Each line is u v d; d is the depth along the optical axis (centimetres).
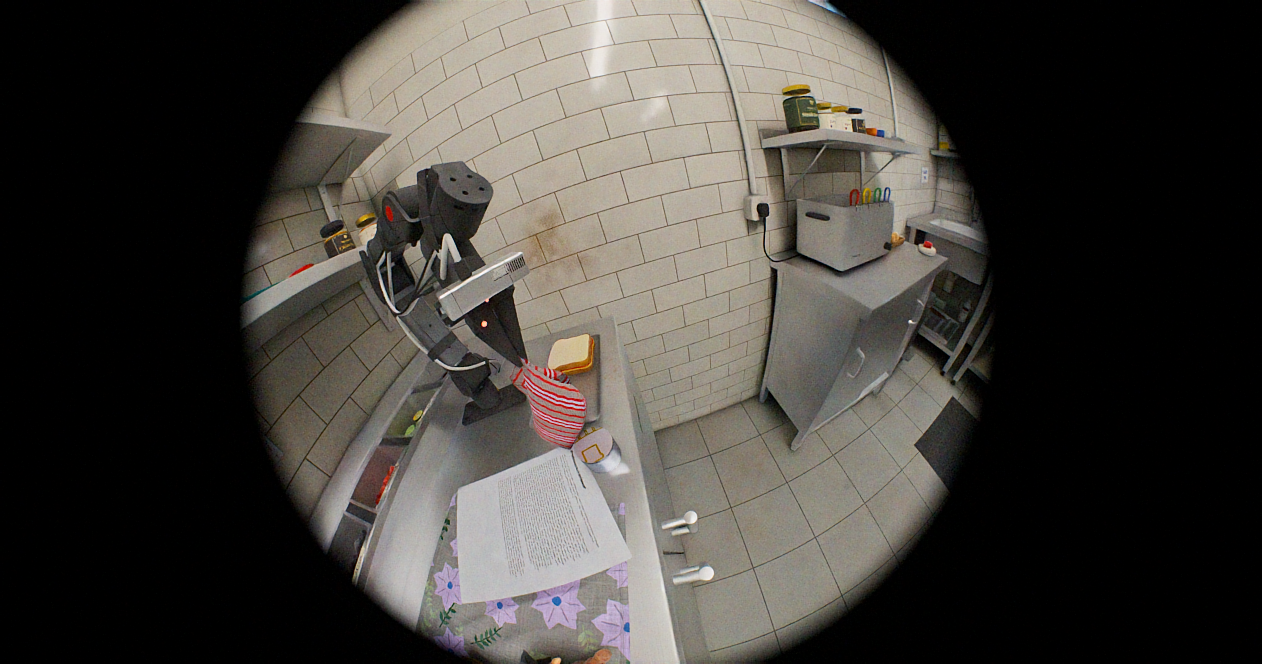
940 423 42.0
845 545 36.8
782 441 90.4
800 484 69.0
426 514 24.9
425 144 43.4
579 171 56.3
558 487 28.9
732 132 52.5
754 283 80.5
